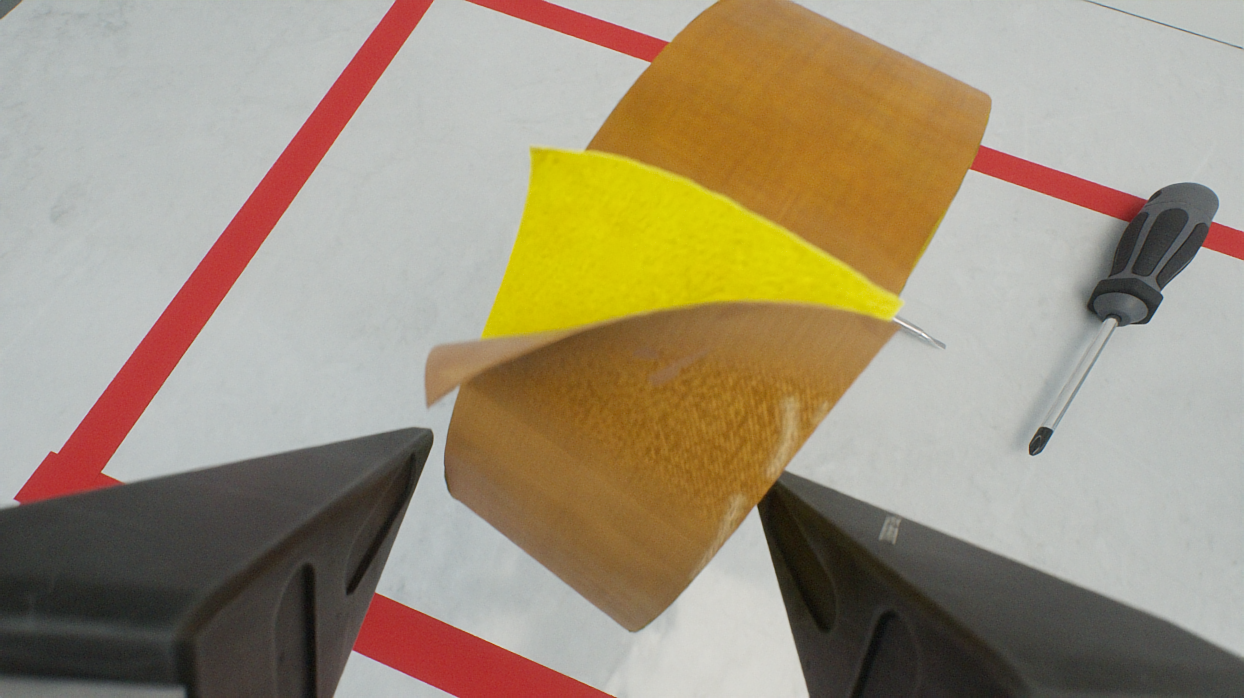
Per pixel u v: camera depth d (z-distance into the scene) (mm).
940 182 64
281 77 332
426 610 233
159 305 275
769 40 74
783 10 81
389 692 222
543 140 328
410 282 288
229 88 327
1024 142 353
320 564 53
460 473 86
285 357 269
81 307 272
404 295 285
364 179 310
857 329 50
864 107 69
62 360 262
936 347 295
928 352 293
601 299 63
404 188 309
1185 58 392
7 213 287
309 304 280
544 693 225
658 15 373
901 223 62
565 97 341
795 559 78
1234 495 276
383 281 288
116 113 315
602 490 71
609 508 71
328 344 273
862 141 66
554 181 59
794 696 231
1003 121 358
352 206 303
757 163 65
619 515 71
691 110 67
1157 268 291
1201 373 300
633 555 73
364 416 261
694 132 66
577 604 238
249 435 255
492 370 67
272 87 329
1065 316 307
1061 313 308
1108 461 278
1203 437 286
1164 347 304
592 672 229
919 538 68
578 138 330
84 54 329
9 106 312
